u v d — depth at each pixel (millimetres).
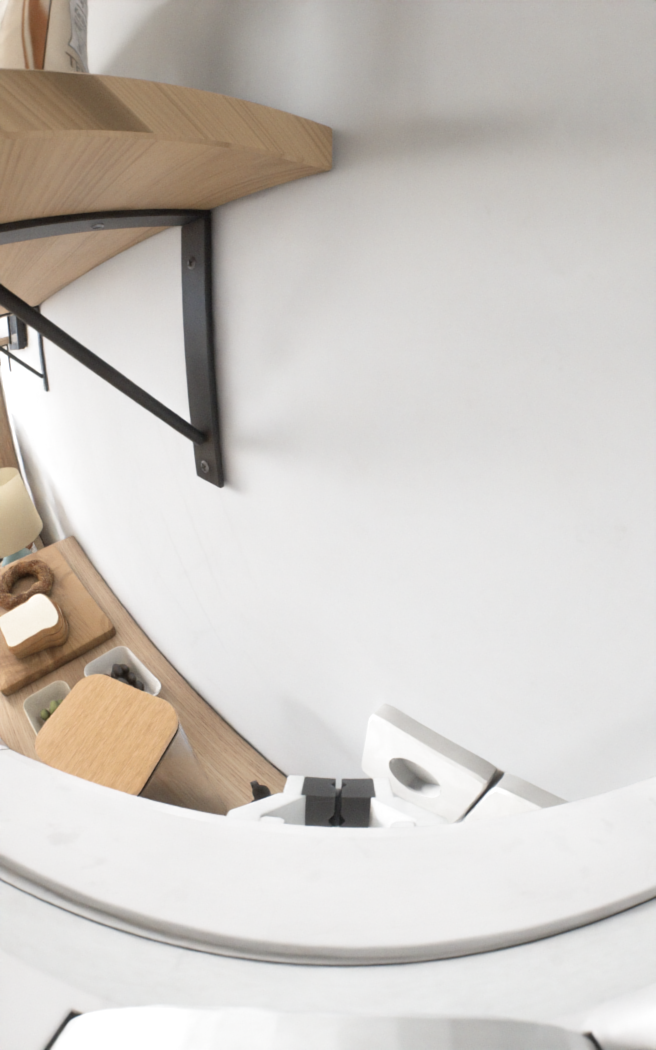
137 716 263
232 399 217
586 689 127
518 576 136
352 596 206
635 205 64
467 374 124
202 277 189
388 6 66
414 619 181
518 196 85
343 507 187
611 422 96
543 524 123
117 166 86
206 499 278
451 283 114
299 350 171
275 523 229
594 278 83
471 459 135
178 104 69
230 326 196
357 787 102
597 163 64
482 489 136
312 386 173
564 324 95
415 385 139
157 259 224
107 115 59
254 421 210
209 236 177
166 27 126
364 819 93
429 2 58
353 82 94
